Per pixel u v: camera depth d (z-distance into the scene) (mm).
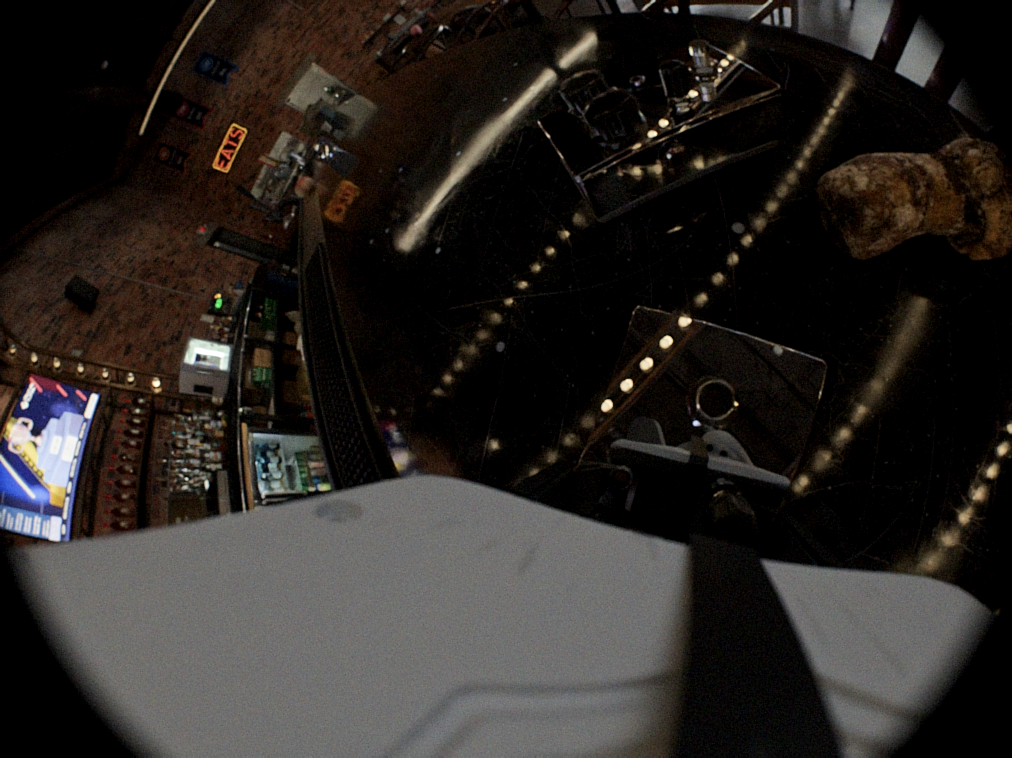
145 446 1179
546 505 79
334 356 335
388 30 3541
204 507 1153
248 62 2381
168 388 1749
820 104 68
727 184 107
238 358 2031
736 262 104
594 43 171
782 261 91
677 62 68
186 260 2821
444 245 221
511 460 155
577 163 113
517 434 155
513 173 192
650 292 126
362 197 380
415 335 221
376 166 384
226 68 2142
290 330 3598
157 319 1959
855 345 69
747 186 101
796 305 87
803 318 85
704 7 942
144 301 1860
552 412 146
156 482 1199
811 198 81
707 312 110
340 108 1528
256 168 4260
